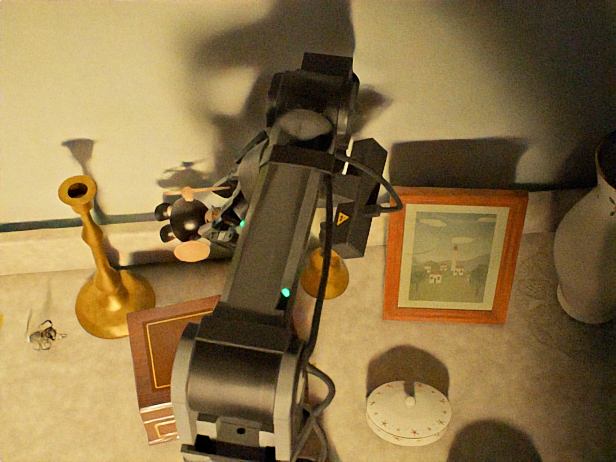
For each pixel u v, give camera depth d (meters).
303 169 0.755
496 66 1.056
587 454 1.069
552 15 1.002
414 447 1.077
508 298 1.135
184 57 1.005
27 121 1.062
